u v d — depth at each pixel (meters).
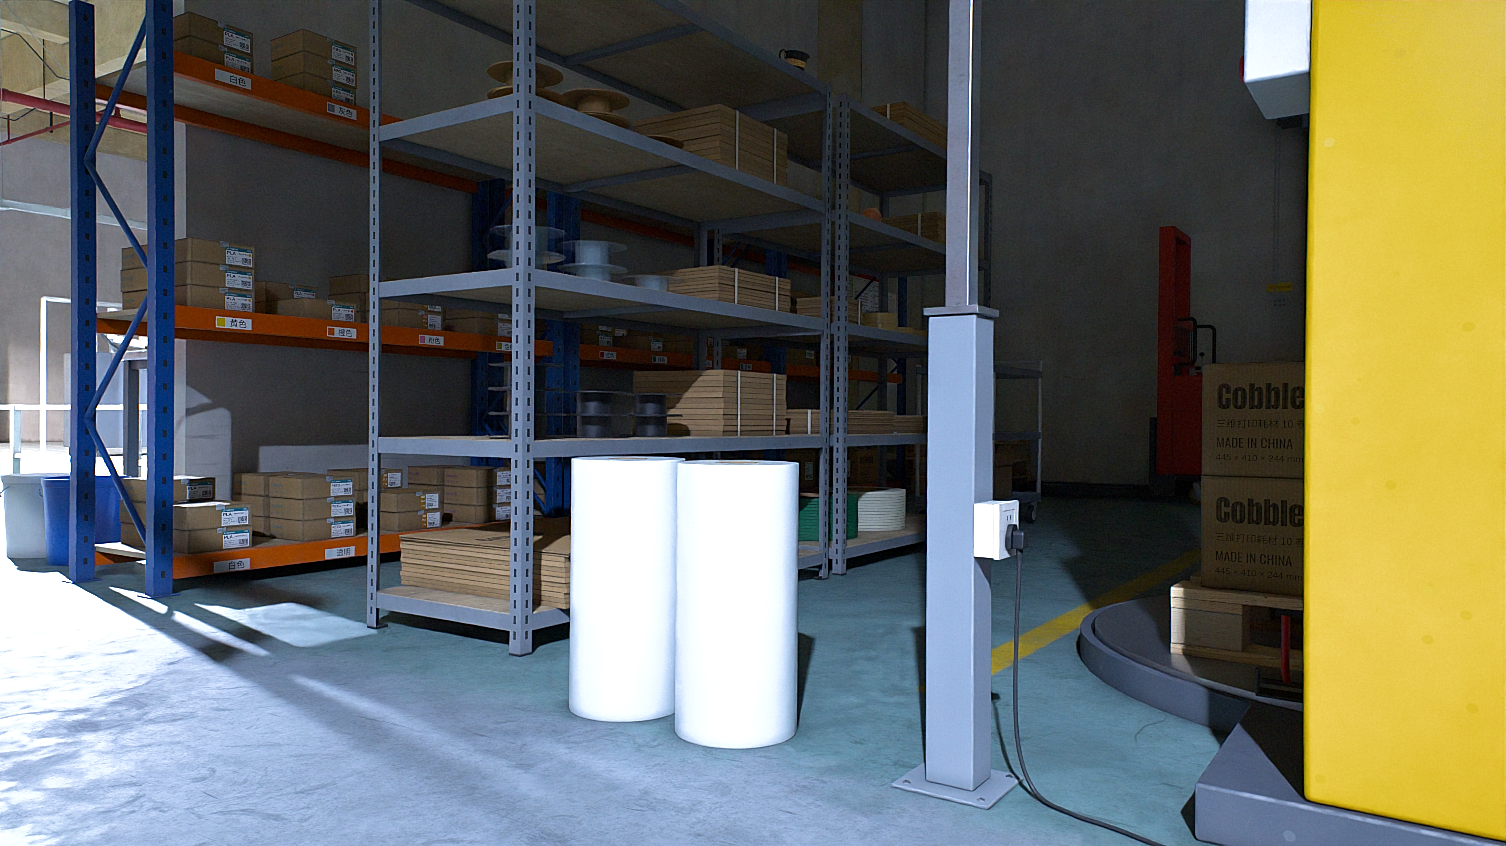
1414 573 1.292
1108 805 1.548
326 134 4.171
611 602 1.940
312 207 4.342
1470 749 1.261
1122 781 1.652
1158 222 8.280
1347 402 1.332
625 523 1.939
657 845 1.385
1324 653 1.346
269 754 1.754
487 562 2.709
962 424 1.586
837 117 3.793
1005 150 9.002
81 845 1.394
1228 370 2.185
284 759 1.729
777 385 3.627
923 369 5.422
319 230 4.369
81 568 3.554
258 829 1.440
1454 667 1.270
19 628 2.790
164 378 3.268
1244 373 2.168
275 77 3.817
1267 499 2.144
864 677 2.288
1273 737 1.636
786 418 4.028
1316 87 1.354
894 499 4.423
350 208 4.491
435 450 2.640
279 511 3.795
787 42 7.462
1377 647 1.314
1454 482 1.269
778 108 3.944
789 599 1.839
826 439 3.679
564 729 1.893
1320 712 1.349
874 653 2.524
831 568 3.955
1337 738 1.338
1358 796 1.326
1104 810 1.528
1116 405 8.458
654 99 3.787
